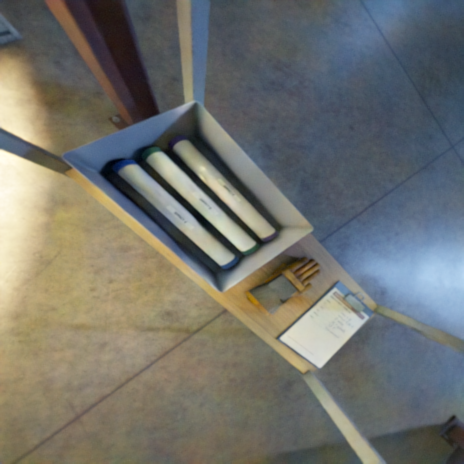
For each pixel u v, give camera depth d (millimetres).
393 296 927
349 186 856
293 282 479
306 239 544
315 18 808
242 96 722
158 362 642
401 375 941
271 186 397
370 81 889
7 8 537
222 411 701
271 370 754
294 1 781
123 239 614
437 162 1011
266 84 748
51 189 564
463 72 1068
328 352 558
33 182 552
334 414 424
